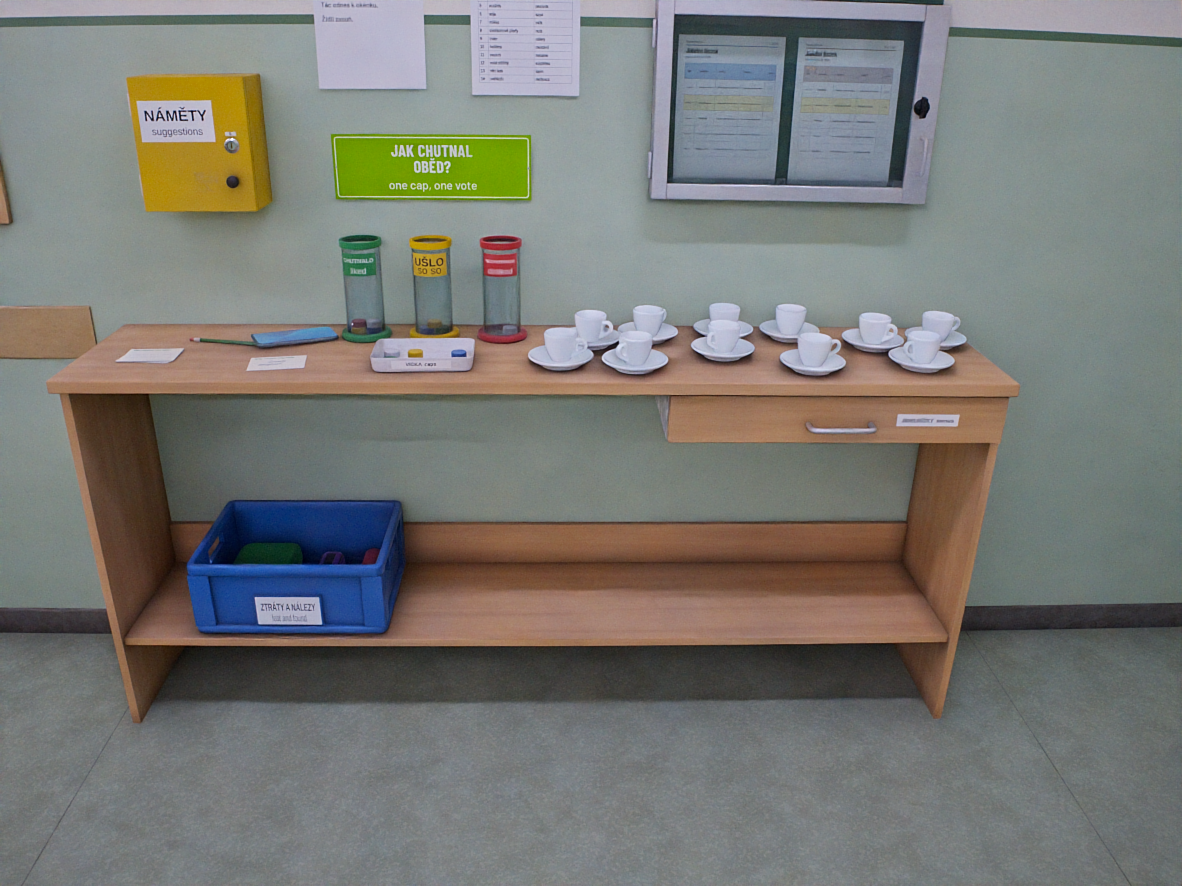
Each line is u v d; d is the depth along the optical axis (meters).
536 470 2.218
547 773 1.950
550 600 2.143
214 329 2.013
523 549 2.276
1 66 1.829
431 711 2.120
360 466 2.201
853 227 2.013
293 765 1.954
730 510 2.276
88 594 2.317
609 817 1.843
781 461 2.228
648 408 2.165
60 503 2.216
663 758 1.995
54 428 2.139
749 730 2.078
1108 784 1.928
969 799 1.892
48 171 1.914
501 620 2.068
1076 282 2.075
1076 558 2.362
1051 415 2.203
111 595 1.925
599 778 1.939
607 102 1.898
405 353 1.872
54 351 2.060
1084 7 1.848
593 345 1.887
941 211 2.005
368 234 1.989
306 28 1.825
